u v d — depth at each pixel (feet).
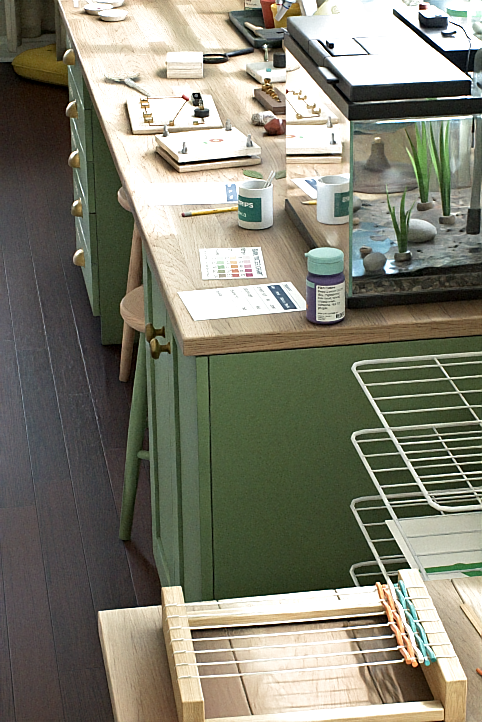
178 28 15.192
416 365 8.933
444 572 7.293
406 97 8.689
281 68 13.489
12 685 10.801
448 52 9.210
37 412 14.503
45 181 20.433
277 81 13.371
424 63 9.030
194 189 10.924
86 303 16.788
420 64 9.012
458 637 6.504
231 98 12.972
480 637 6.502
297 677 6.274
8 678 10.873
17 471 13.506
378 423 9.014
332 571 9.273
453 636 6.511
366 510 9.178
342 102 8.770
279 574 9.230
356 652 6.109
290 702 6.131
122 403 14.646
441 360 8.945
